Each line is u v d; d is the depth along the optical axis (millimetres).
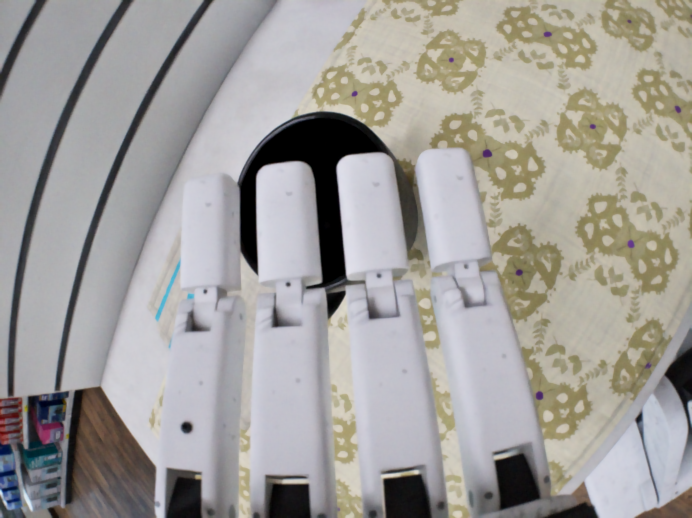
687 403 335
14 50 172
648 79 184
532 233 226
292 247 82
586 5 203
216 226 84
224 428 64
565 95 216
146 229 390
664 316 178
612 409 189
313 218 86
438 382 246
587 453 193
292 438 61
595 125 207
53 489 2095
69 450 2148
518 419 58
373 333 72
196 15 296
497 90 239
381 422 61
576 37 210
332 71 301
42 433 1852
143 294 392
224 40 330
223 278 82
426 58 264
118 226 355
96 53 241
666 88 177
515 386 62
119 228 357
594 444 191
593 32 203
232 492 60
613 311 197
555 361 213
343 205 85
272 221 83
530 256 226
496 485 51
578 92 212
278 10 340
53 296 318
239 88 350
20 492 1795
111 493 1953
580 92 211
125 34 243
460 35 253
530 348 221
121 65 259
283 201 84
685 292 171
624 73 194
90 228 337
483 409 60
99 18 213
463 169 84
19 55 173
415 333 72
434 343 250
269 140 185
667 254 180
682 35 163
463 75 251
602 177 204
